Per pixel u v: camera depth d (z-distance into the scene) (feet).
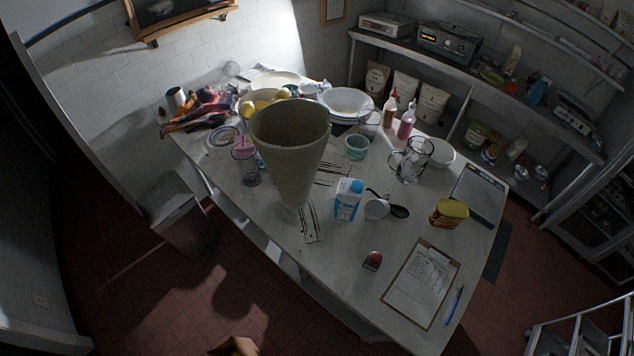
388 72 6.772
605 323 2.940
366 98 3.213
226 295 4.481
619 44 2.177
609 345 1.638
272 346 3.877
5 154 3.652
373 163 2.734
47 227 4.561
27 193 4.231
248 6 3.561
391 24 5.340
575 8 2.379
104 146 3.011
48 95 1.911
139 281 4.516
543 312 3.708
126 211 5.699
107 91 2.628
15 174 3.912
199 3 2.891
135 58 2.702
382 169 2.677
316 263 2.018
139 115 3.269
